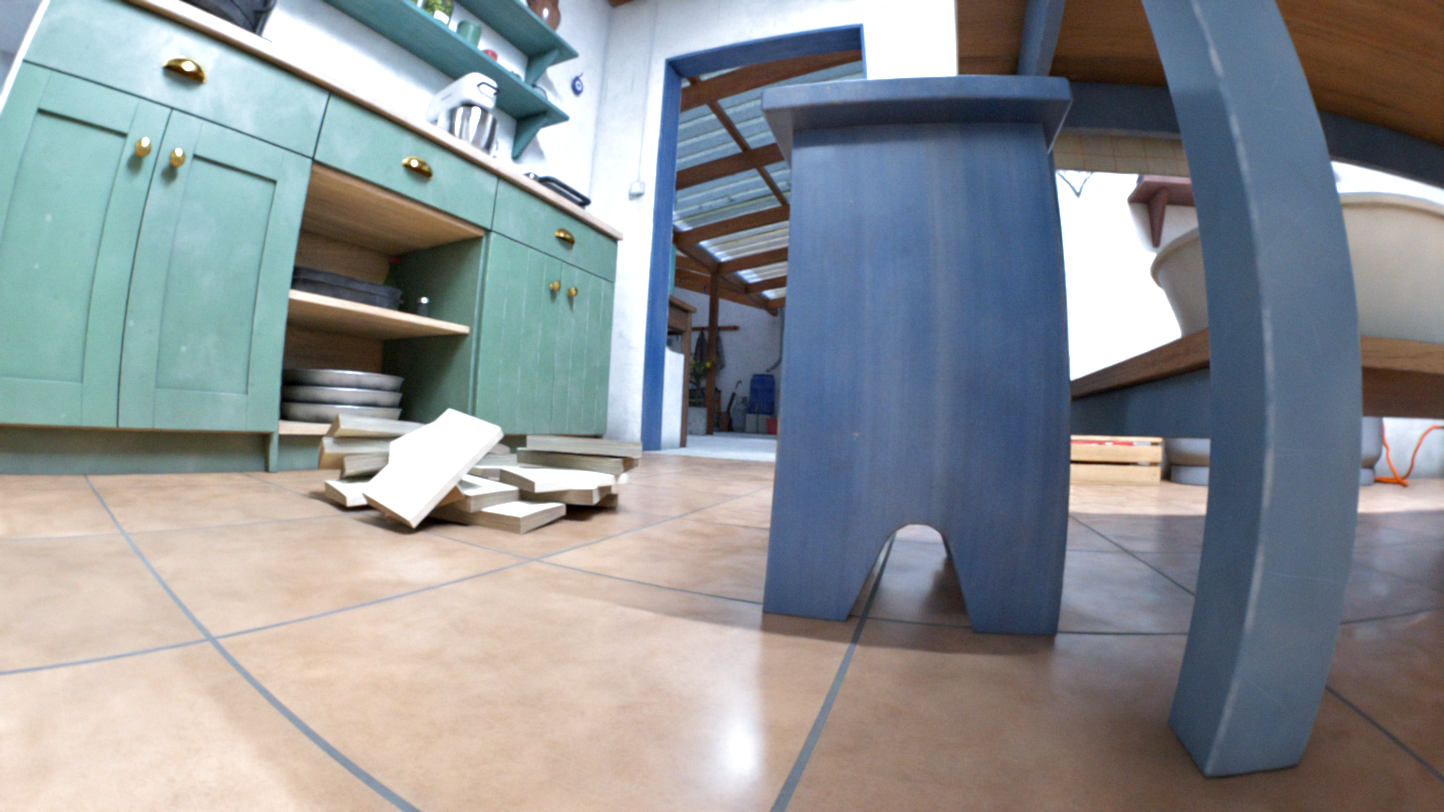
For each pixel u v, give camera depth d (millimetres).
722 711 263
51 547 270
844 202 416
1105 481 1470
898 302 399
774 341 8907
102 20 435
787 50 2407
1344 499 129
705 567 559
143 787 108
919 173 395
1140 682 249
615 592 458
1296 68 133
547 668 299
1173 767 162
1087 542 660
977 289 378
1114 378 366
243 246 826
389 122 1104
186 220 705
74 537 313
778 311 8900
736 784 199
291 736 179
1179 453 1418
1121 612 374
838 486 409
